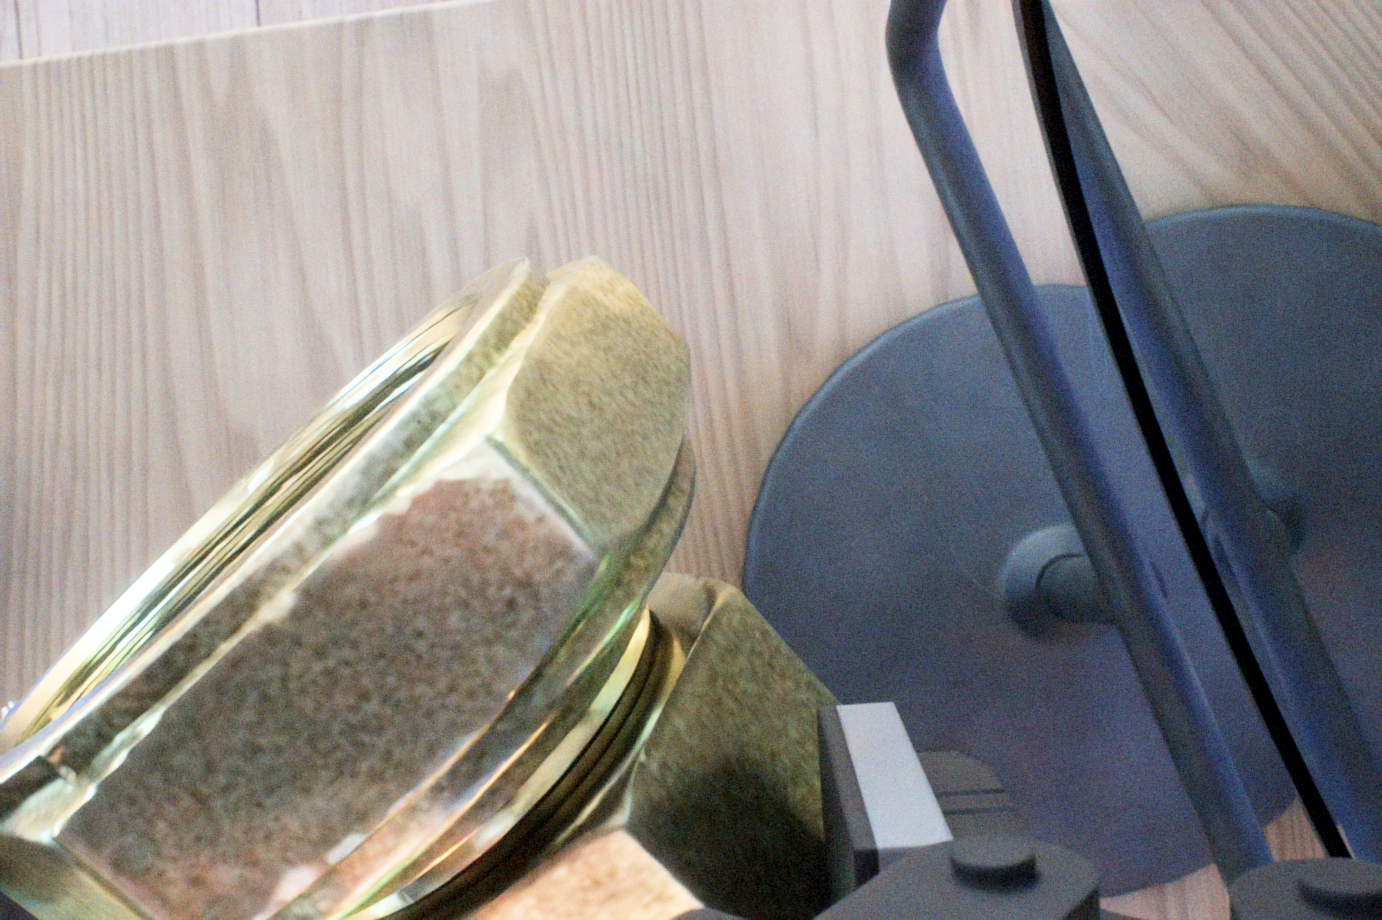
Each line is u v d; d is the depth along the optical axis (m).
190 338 0.376
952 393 0.345
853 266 0.364
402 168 0.375
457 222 0.373
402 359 0.155
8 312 0.381
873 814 0.100
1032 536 0.335
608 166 0.371
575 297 0.126
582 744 0.124
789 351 0.364
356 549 0.101
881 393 0.348
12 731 0.133
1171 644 0.265
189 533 0.161
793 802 0.132
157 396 0.376
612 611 0.112
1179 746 0.264
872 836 0.096
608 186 0.370
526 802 0.122
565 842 0.118
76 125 0.383
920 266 0.362
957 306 0.349
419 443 0.106
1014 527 0.337
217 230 0.378
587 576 0.106
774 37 0.369
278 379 0.374
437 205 0.373
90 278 0.380
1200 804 0.264
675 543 0.120
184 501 0.373
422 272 0.373
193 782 0.101
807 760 0.135
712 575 0.361
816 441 0.349
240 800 0.102
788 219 0.366
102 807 0.100
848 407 0.348
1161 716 0.266
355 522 0.102
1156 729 0.334
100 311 0.379
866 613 0.342
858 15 0.368
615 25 0.373
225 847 0.102
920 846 0.093
